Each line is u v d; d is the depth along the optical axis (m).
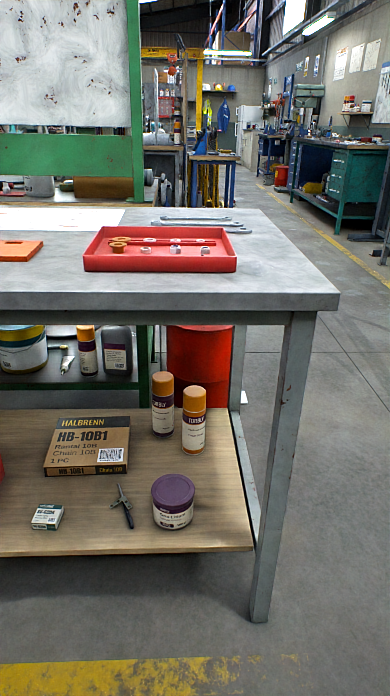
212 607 1.108
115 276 0.701
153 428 1.356
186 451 1.287
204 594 1.137
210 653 1.012
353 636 1.052
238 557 1.236
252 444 1.670
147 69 11.631
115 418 1.375
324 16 5.860
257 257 0.817
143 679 0.962
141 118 1.222
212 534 1.041
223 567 1.207
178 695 0.936
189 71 11.692
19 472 1.208
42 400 1.899
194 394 1.207
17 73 1.187
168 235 0.911
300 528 1.329
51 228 0.990
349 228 5.158
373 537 1.306
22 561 1.211
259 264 0.777
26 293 0.636
